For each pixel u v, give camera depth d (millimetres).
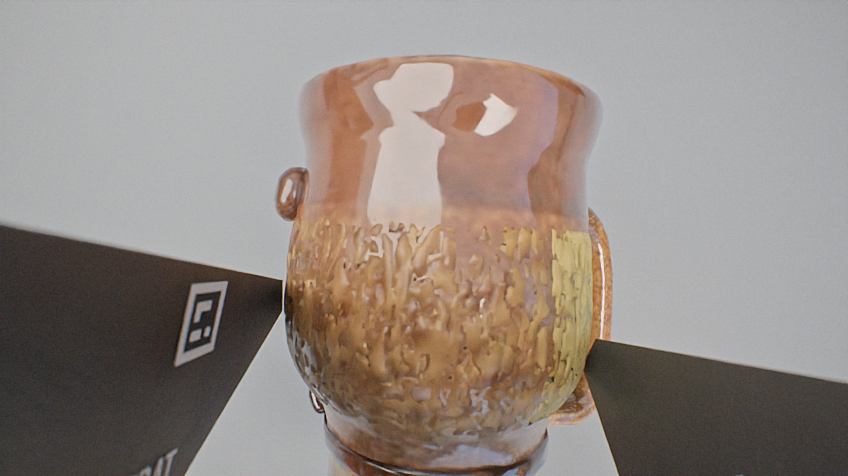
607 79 231
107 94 218
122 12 217
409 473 102
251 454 231
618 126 233
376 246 93
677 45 232
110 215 221
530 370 94
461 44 226
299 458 232
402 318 90
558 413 158
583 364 113
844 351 246
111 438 55
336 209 99
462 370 90
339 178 101
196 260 224
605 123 232
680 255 238
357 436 108
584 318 107
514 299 92
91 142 219
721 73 234
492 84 90
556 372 100
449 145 93
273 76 222
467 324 90
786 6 234
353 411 100
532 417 102
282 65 222
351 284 95
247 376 229
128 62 218
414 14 224
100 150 219
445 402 92
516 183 95
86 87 218
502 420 97
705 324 241
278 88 223
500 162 94
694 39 233
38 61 216
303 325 104
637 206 235
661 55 232
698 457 72
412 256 91
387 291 91
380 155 96
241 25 220
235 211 224
